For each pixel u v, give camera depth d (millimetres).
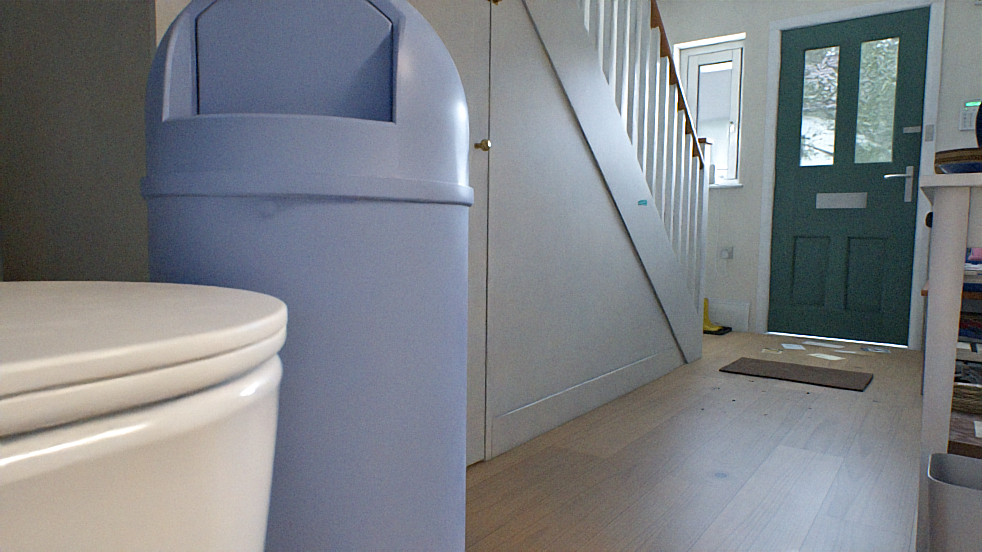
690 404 2472
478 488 1643
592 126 2240
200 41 805
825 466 1832
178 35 778
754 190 4216
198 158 723
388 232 761
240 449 406
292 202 715
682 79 4614
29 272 1449
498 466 1797
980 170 1131
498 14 1771
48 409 292
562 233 2131
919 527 1185
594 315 2360
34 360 288
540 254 2025
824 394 2654
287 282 721
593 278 2336
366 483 769
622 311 2561
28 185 1422
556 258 2109
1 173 1530
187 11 803
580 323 2273
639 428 2162
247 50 808
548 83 2005
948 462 1102
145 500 338
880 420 2294
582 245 2251
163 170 757
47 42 1309
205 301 518
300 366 731
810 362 3311
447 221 840
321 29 808
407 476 804
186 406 360
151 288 617
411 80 773
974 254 2353
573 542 1365
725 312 4358
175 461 351
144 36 1053
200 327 385
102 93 1163
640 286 2695
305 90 813
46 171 1352
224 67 809
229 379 408
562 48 2043
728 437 2080
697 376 2953
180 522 360
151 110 774
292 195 709
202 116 720
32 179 1405
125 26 1092
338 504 756
